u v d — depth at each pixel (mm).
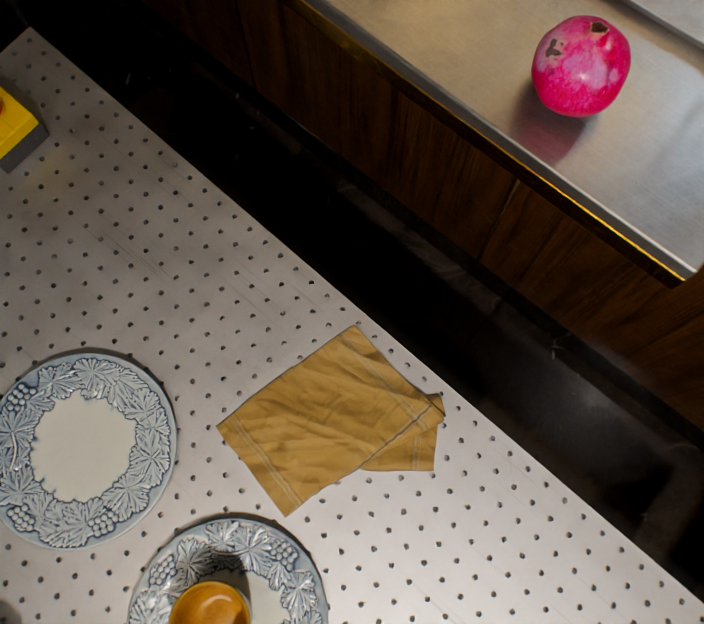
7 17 1961
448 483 865
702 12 854
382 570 843
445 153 1396
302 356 899
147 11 1887
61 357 882
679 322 1312
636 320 1414
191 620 807
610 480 1695
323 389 885
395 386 883
